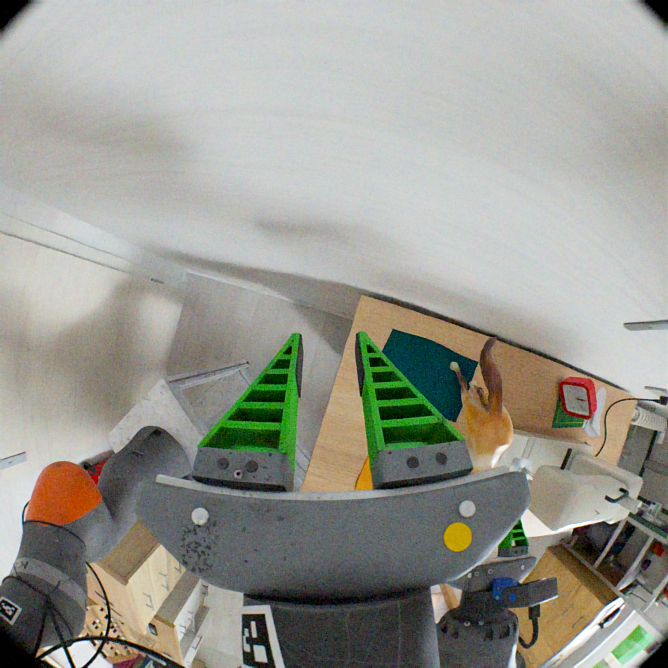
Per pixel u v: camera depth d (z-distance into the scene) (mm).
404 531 56
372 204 212
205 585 1034
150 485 62
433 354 563
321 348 1319
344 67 79
